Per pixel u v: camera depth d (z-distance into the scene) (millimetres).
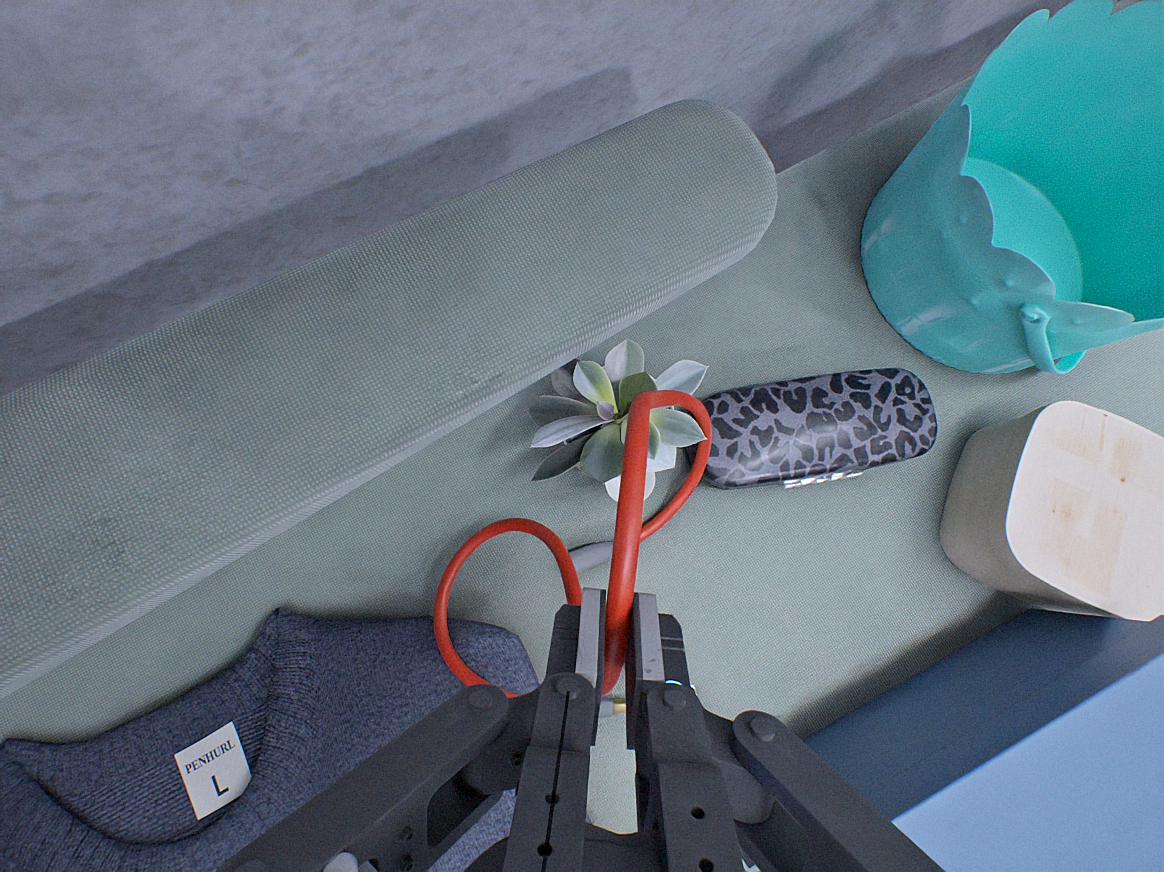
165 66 206
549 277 234
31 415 210
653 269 240
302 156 270
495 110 308
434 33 249
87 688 339
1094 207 424
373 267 230
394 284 229
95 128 212
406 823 110
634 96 359
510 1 254
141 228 260
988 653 357
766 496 390
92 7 180
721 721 137
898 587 386
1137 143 388
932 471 402
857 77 495
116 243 260
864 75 498
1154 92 367
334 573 361
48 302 269
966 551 372
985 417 413
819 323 417
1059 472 344
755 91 428
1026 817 258
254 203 280
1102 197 418
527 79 300
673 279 245
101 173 228
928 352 412
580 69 314
